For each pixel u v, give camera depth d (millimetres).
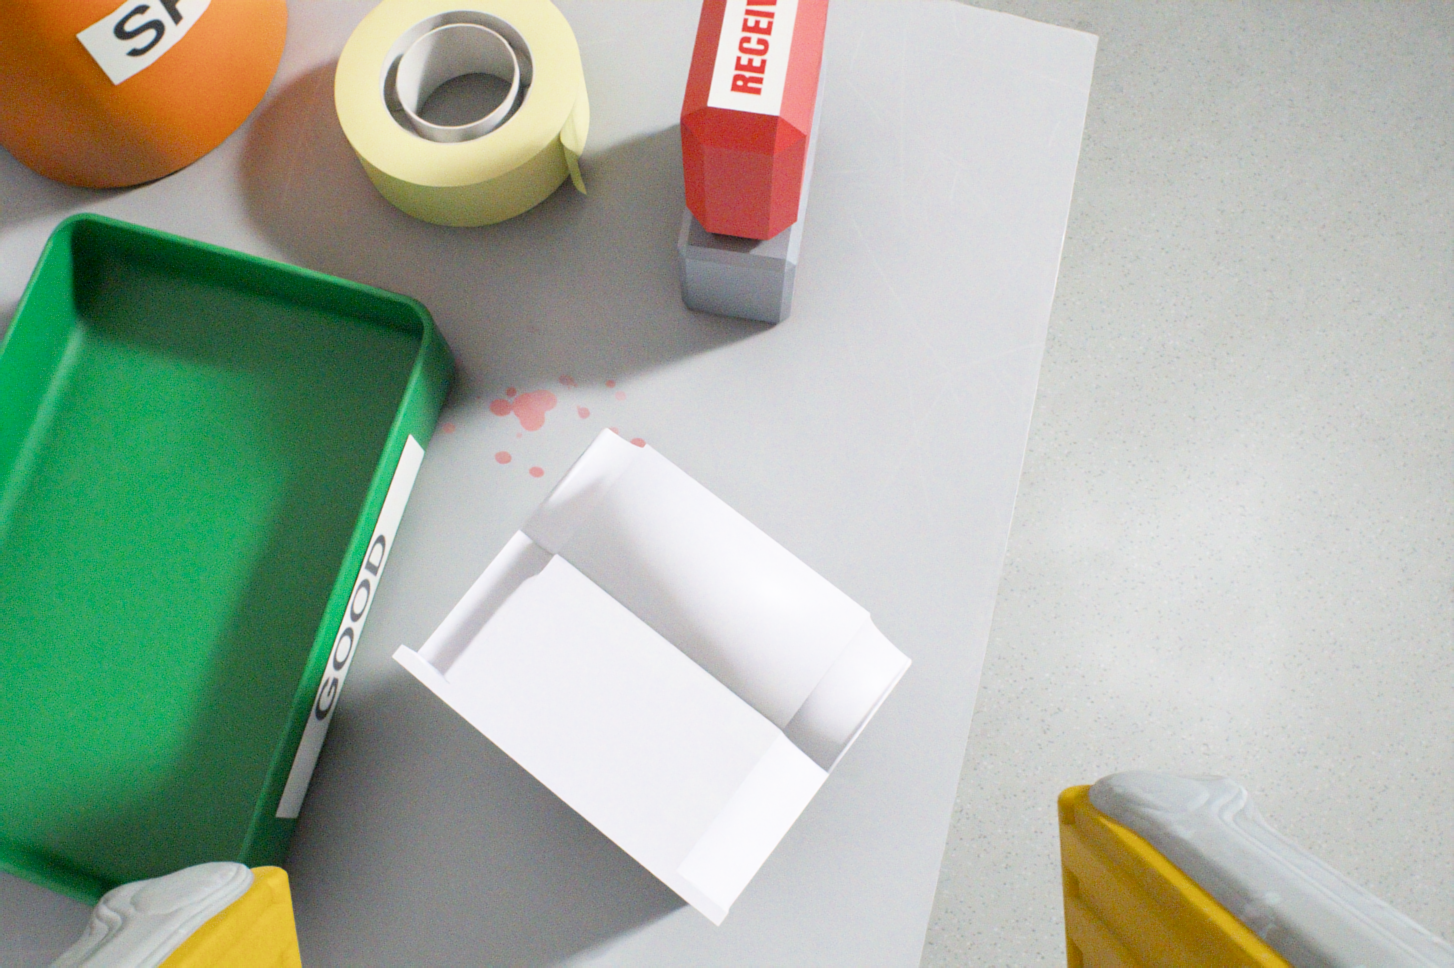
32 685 252
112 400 269
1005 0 1339
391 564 263
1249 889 68
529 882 245
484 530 264
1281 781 1119
